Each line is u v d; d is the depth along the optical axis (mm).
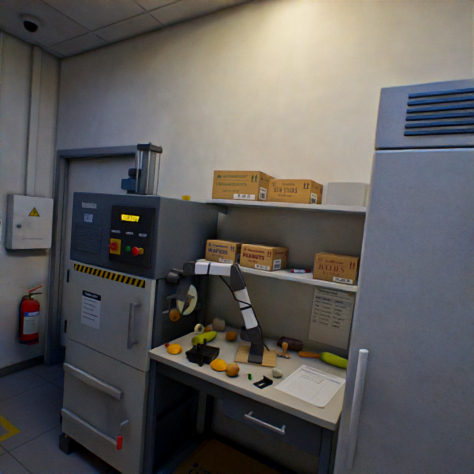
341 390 1300
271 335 1843
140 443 1618
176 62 2175
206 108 2053
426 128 808
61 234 2949
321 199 1635
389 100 850
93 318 1791
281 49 1790
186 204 1702
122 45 2444
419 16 1448
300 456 1762
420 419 818
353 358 901
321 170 1686
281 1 1786
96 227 1761
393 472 851
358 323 894
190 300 1762
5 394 2479
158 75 2259
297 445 1156
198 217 1810
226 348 1628
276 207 1626
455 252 777
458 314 775
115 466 1718
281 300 1810
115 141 2494
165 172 2235
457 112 774
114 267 1700
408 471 833
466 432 768
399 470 844
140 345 1606
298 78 1742
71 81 2775
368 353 881
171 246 1635
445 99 785
